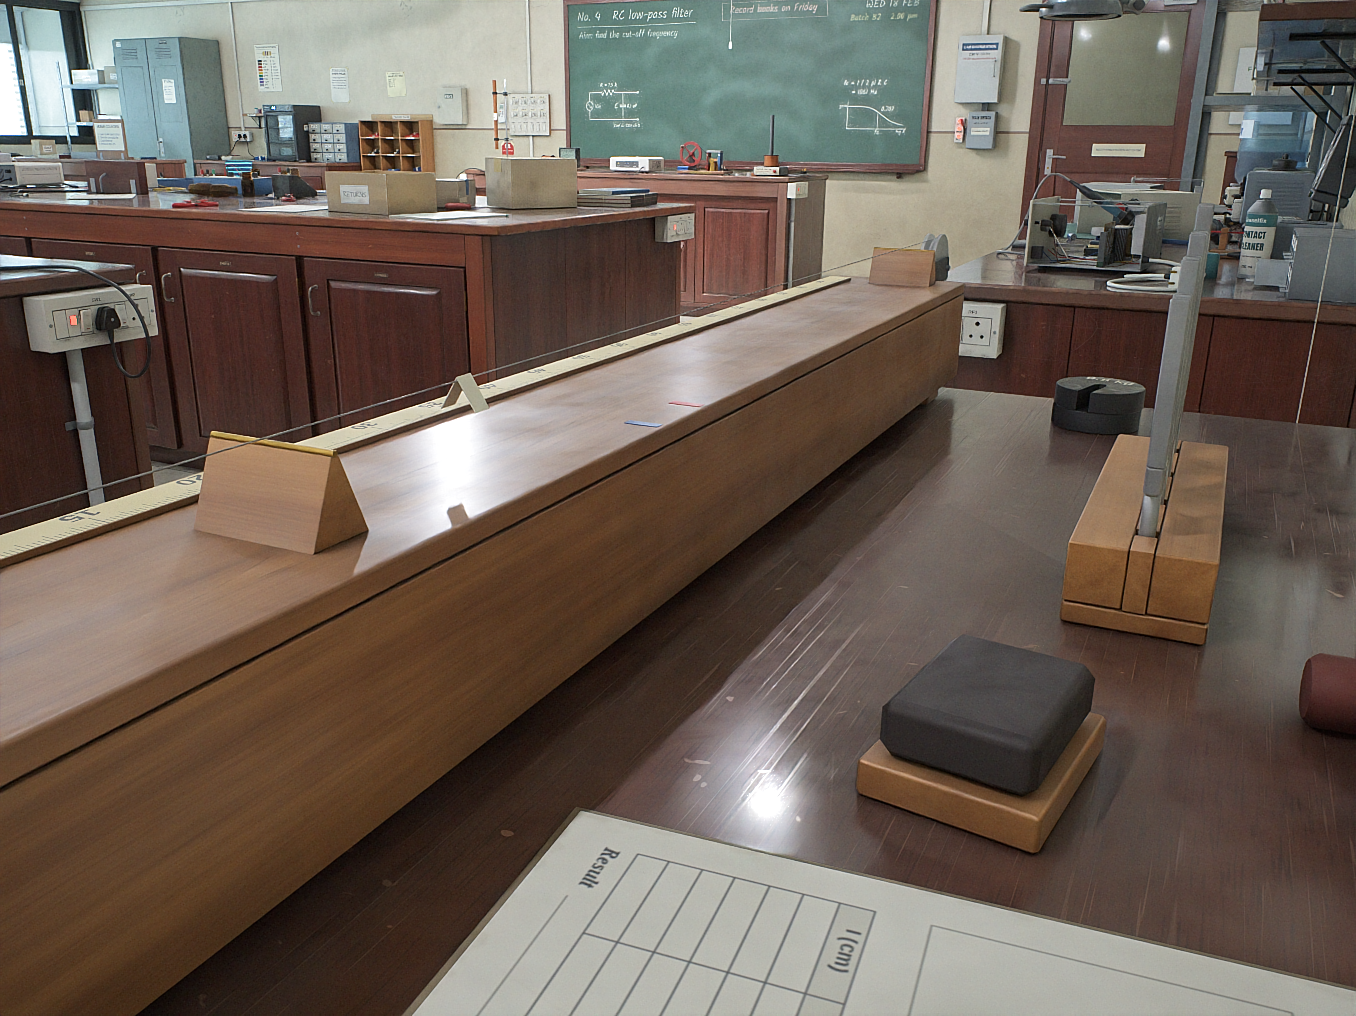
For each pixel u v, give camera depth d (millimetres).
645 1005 320
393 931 353
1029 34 7785
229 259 3518
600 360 688
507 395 602
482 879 378
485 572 421
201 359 3693
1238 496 797
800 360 711
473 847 395
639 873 378
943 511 759
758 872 379
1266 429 986
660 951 342
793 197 6849
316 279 3385
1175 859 392
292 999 325
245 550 376
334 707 356
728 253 7154
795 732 474
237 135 11057
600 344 3763
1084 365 1951
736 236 7099
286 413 3595
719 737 470
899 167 8384
